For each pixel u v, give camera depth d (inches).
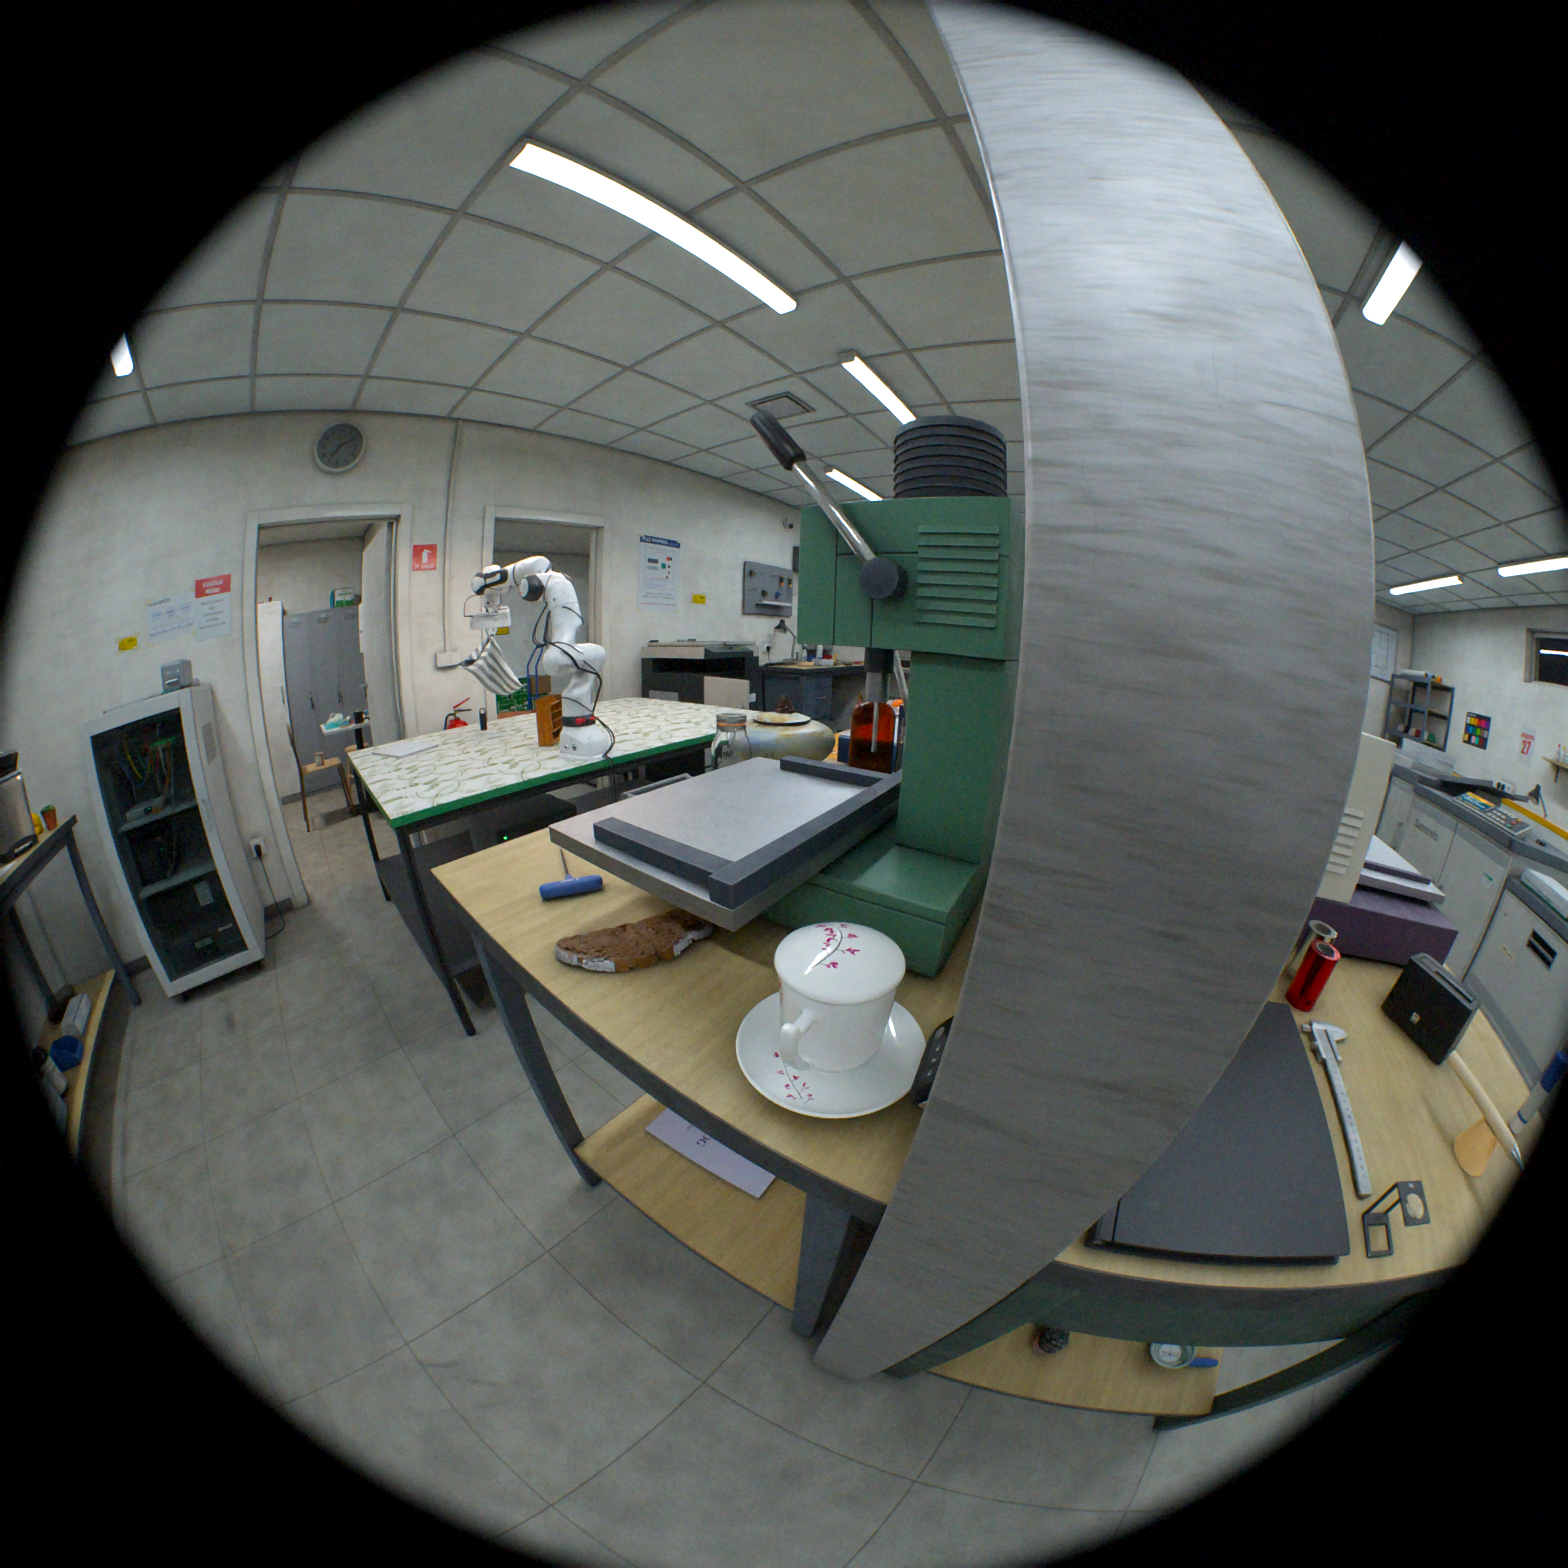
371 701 96.18
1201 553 3.16
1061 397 3.37
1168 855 4.04
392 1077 38.48
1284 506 2.48
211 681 42.48
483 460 80.32
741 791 24.36
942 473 16.03
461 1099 39.18
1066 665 4.23
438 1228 23.65
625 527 121.16
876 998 11.18
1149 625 3.67
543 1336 17.44
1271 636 2.96
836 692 227.99
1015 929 5.17
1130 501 3.40
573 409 80.62
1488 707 42.47
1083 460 3.51
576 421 87.33
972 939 20.09
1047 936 4.97
